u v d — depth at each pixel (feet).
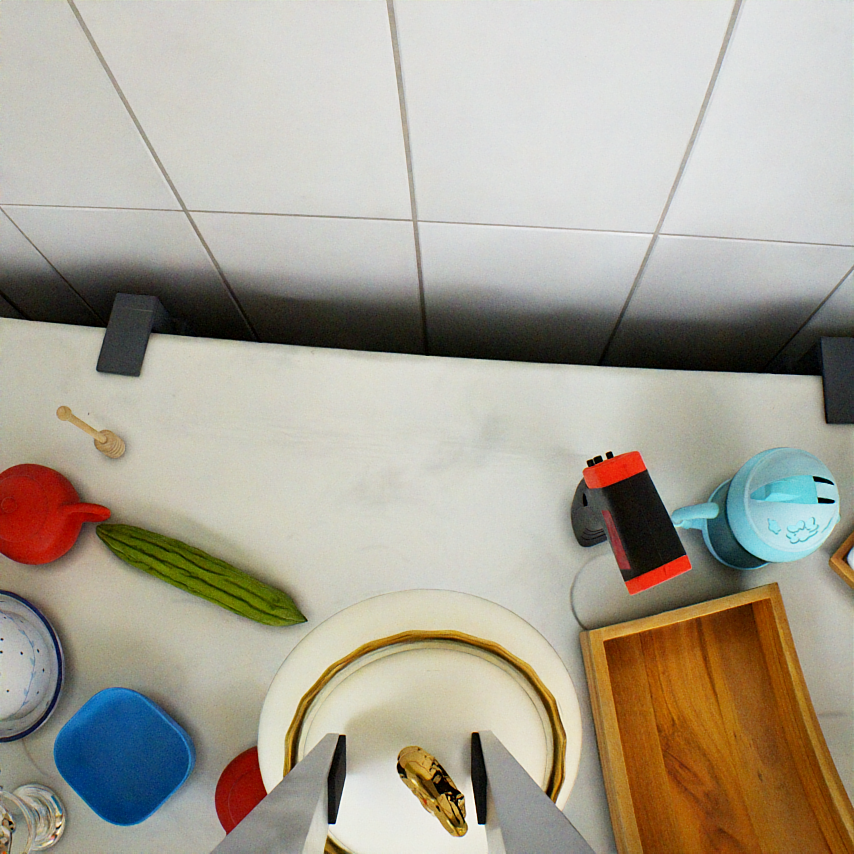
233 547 2.062
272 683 0.828
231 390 2.291
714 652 1.634
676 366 2.719
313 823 0.484
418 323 2.727
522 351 2.806
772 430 1.907
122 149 2.048
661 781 1.514
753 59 1.355
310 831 0.469
